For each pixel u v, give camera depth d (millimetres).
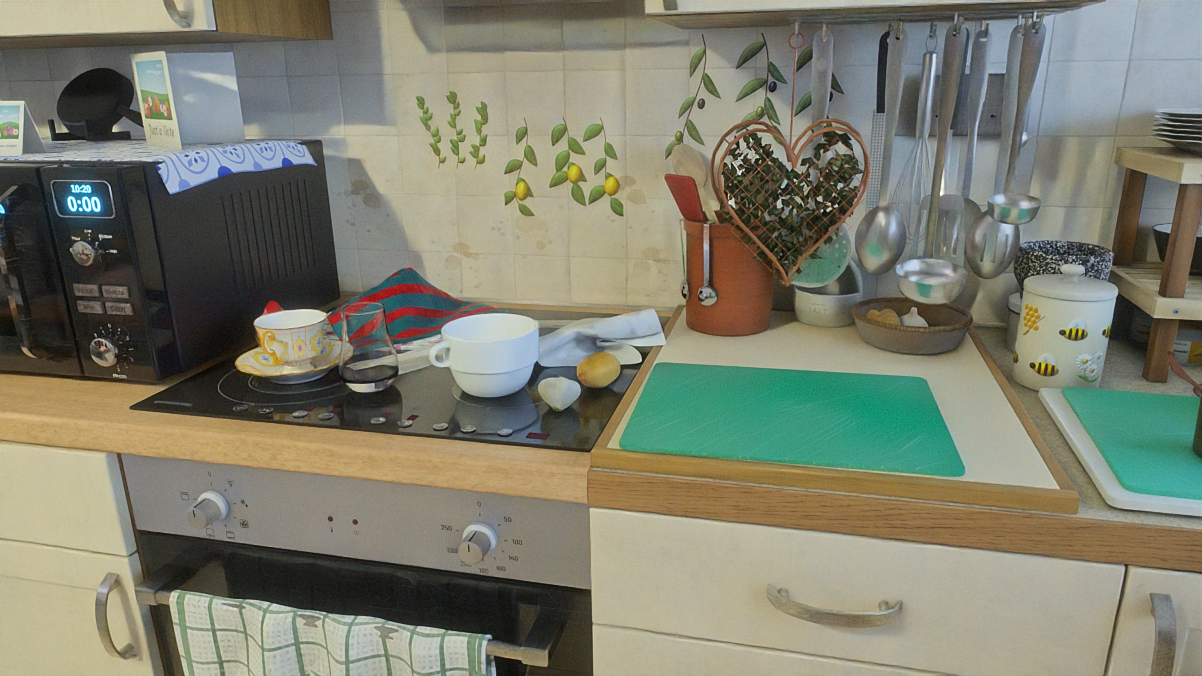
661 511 827
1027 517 739
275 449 922
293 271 1320
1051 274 1050
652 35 1275
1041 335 998
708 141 1303
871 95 1227
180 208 1074
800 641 834
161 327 1056
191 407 1002
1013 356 1148
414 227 1471
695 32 1259
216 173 1120
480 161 1404
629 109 1318
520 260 1441
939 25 1177
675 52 1275
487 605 939
